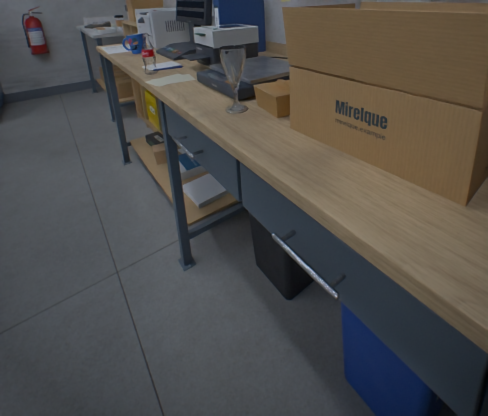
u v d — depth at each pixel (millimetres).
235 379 995
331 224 458
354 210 467
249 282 1327
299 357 1051
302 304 1229
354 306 510
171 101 966
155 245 1533
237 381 989
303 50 651
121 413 919
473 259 378
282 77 1044
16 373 1022
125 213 1763
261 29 1702
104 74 2928
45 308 1234
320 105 657
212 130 752
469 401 373
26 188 2013
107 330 1148
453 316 327
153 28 1857
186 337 1119
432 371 408
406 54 478
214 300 1252
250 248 1504
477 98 421
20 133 2831
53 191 1976
